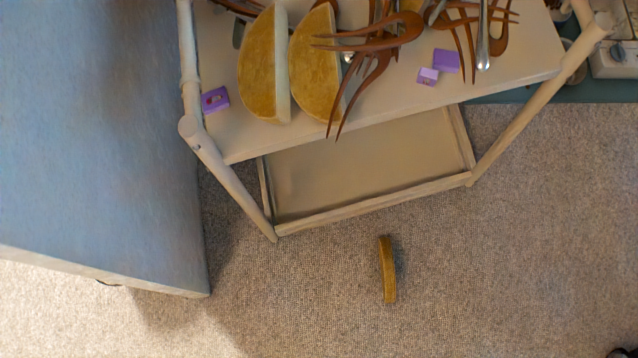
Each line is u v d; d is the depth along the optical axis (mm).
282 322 938
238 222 1003
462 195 990
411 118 1023
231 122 520
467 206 983
